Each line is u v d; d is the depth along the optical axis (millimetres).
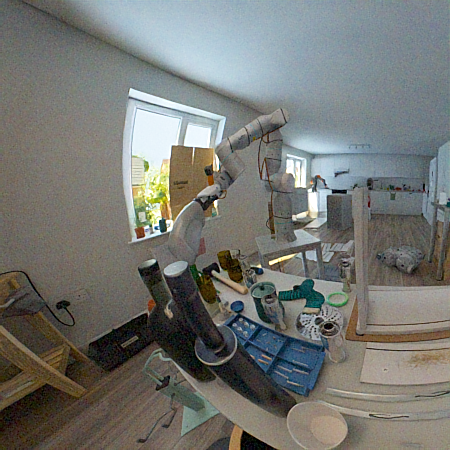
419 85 1632
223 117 1153
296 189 4507
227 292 349
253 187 2078
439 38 811
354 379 212
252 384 57
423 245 3060
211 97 772
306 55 953
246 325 252
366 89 1764
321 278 972
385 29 756
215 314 221
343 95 1885
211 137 1135
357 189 294
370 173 6187
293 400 105
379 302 465
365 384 203
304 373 192
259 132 626
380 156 6396
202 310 57
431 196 4456
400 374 225
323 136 3839
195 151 881
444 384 196
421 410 135
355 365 252
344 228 3853
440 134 3520
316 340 298
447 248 1811
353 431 77
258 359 172
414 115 2583
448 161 3222
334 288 548
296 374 183
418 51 1025
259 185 2225
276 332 274
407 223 4841
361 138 4185
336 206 3741
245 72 816
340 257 2384
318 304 428
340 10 487
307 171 5903
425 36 813
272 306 278
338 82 1549
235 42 345
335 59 1111
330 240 3087
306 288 493
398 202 6090
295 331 315
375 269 2100
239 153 1655
